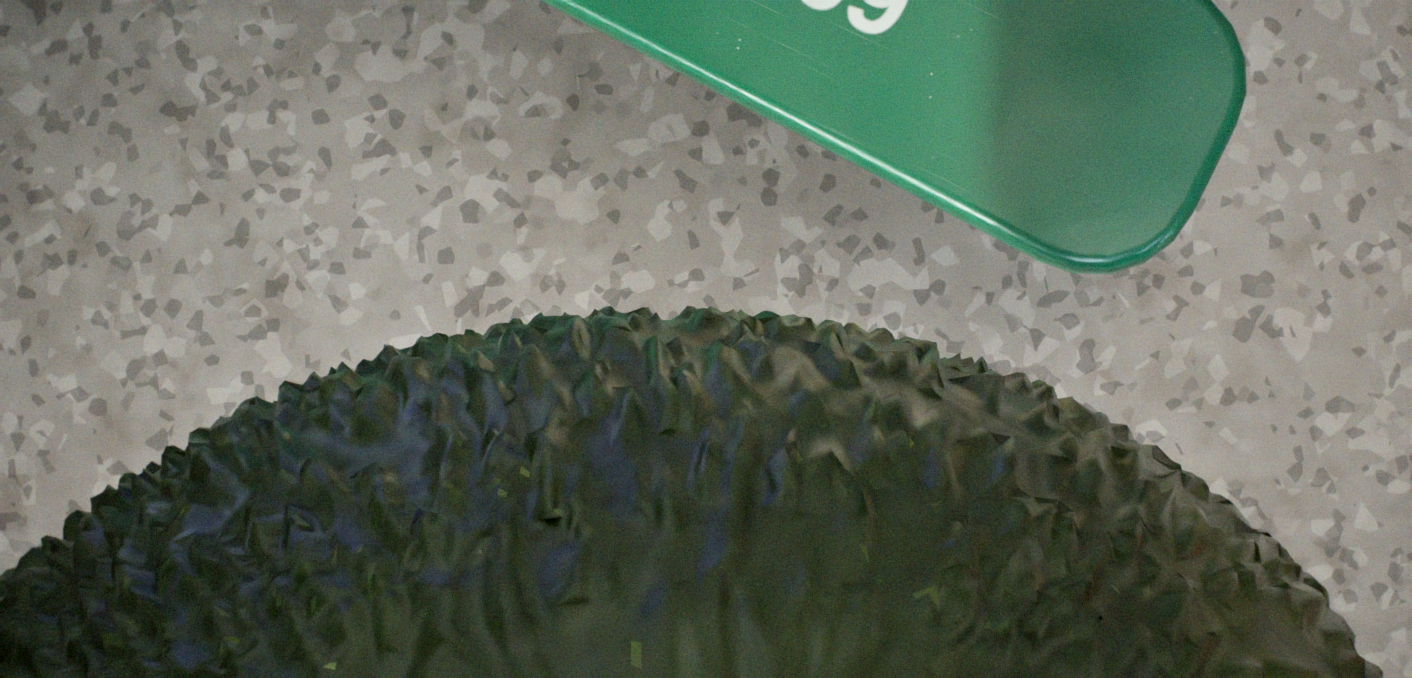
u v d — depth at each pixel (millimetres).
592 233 254
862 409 104
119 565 101
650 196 254
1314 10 253
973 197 216
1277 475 248
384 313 254
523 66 256
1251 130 252
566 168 254
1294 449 249
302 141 256
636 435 100
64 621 101
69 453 254
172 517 103
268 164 256
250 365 254
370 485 99
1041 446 106
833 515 97
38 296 255
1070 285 251
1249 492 248
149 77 257
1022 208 216
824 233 253
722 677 90
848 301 252
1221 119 216
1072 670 94
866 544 95
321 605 94
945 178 216
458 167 255
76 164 257
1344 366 249
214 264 255
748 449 99
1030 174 216
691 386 102
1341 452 248
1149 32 217
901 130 217
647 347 108
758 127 254
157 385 254
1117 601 98
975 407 107
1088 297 251
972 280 252
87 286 255
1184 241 251
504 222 254
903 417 103
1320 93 252
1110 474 107
